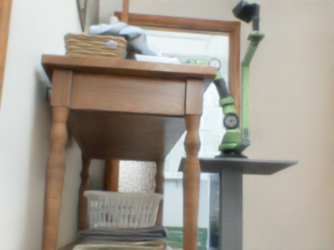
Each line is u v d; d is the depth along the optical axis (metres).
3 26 0.905
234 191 2.120
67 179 2.291
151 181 3.965
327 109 3.972
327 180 3.843
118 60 1.341
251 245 3.664
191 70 1.359
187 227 1.308
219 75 2.266
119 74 1.389
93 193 1.847
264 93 3.937
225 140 2.177
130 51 1.533
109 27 1.479
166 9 3.994
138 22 3.943
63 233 2.252
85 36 1.415
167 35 5.867
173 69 1.354
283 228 3.720
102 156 2.344
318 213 3.777
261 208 3.733
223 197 2.113
